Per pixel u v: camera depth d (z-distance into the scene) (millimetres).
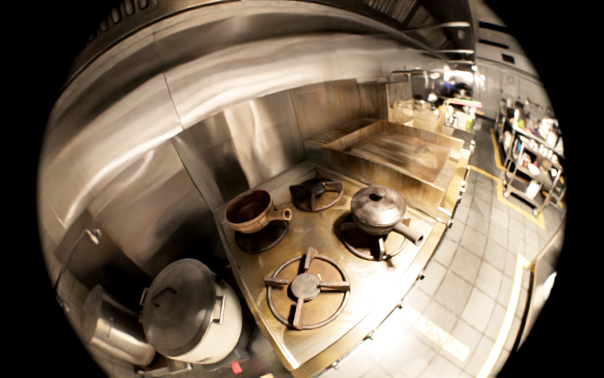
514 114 975
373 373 530
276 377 419
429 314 704
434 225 460
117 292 514
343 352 254
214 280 521
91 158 355
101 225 417
